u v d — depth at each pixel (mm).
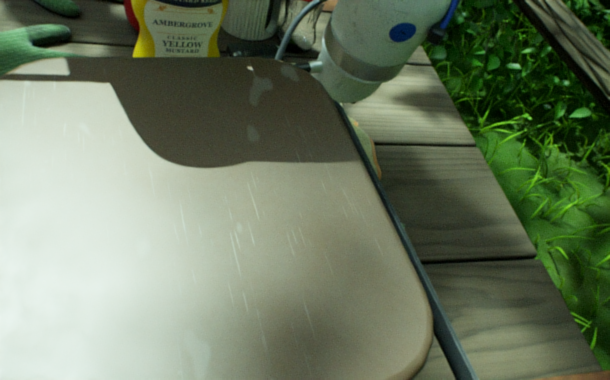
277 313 220
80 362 190
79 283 211
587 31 640
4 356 187
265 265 234
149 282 217
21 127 259
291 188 268
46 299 203
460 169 618
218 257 232
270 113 304
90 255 220
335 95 493
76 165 250
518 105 2057
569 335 490
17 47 577
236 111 299
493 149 1937
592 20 2759
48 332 195
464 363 271
